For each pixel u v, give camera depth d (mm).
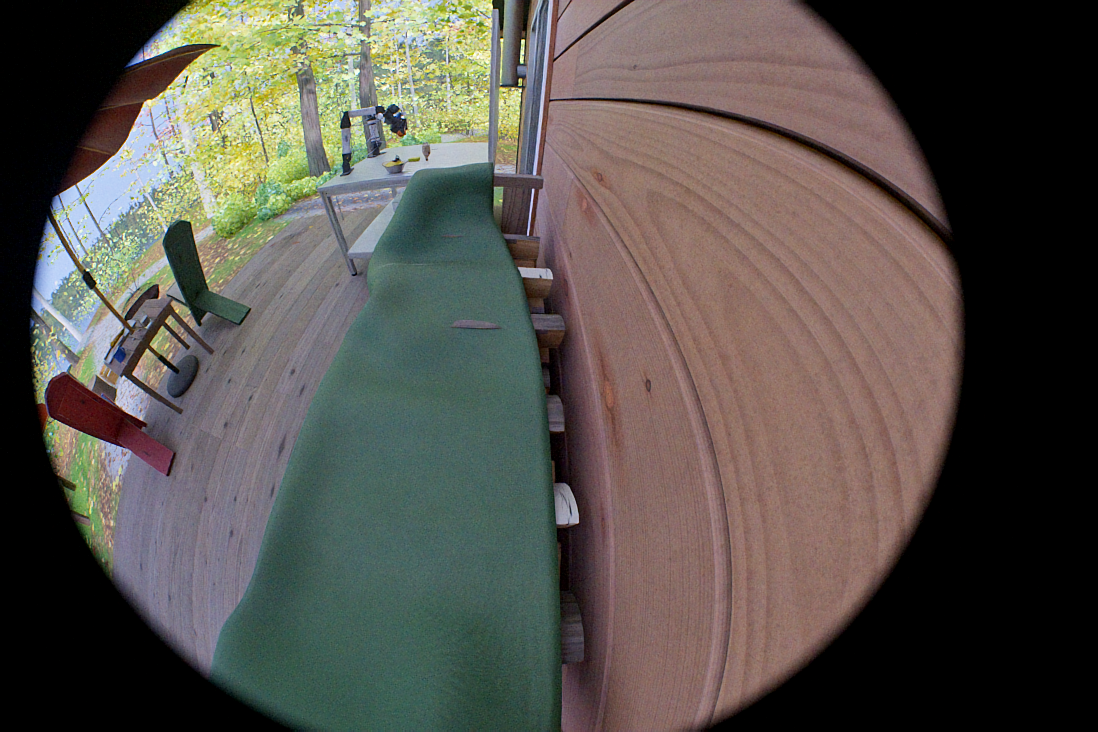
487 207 749
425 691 74
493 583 209
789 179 69
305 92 2269
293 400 1171
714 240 143
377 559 218
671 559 131
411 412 361
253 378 1226
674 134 160
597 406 365
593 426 368
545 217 901
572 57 396
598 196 374
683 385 181
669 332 212
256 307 1634
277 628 93
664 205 201
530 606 185
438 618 163
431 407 370
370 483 295
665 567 133
